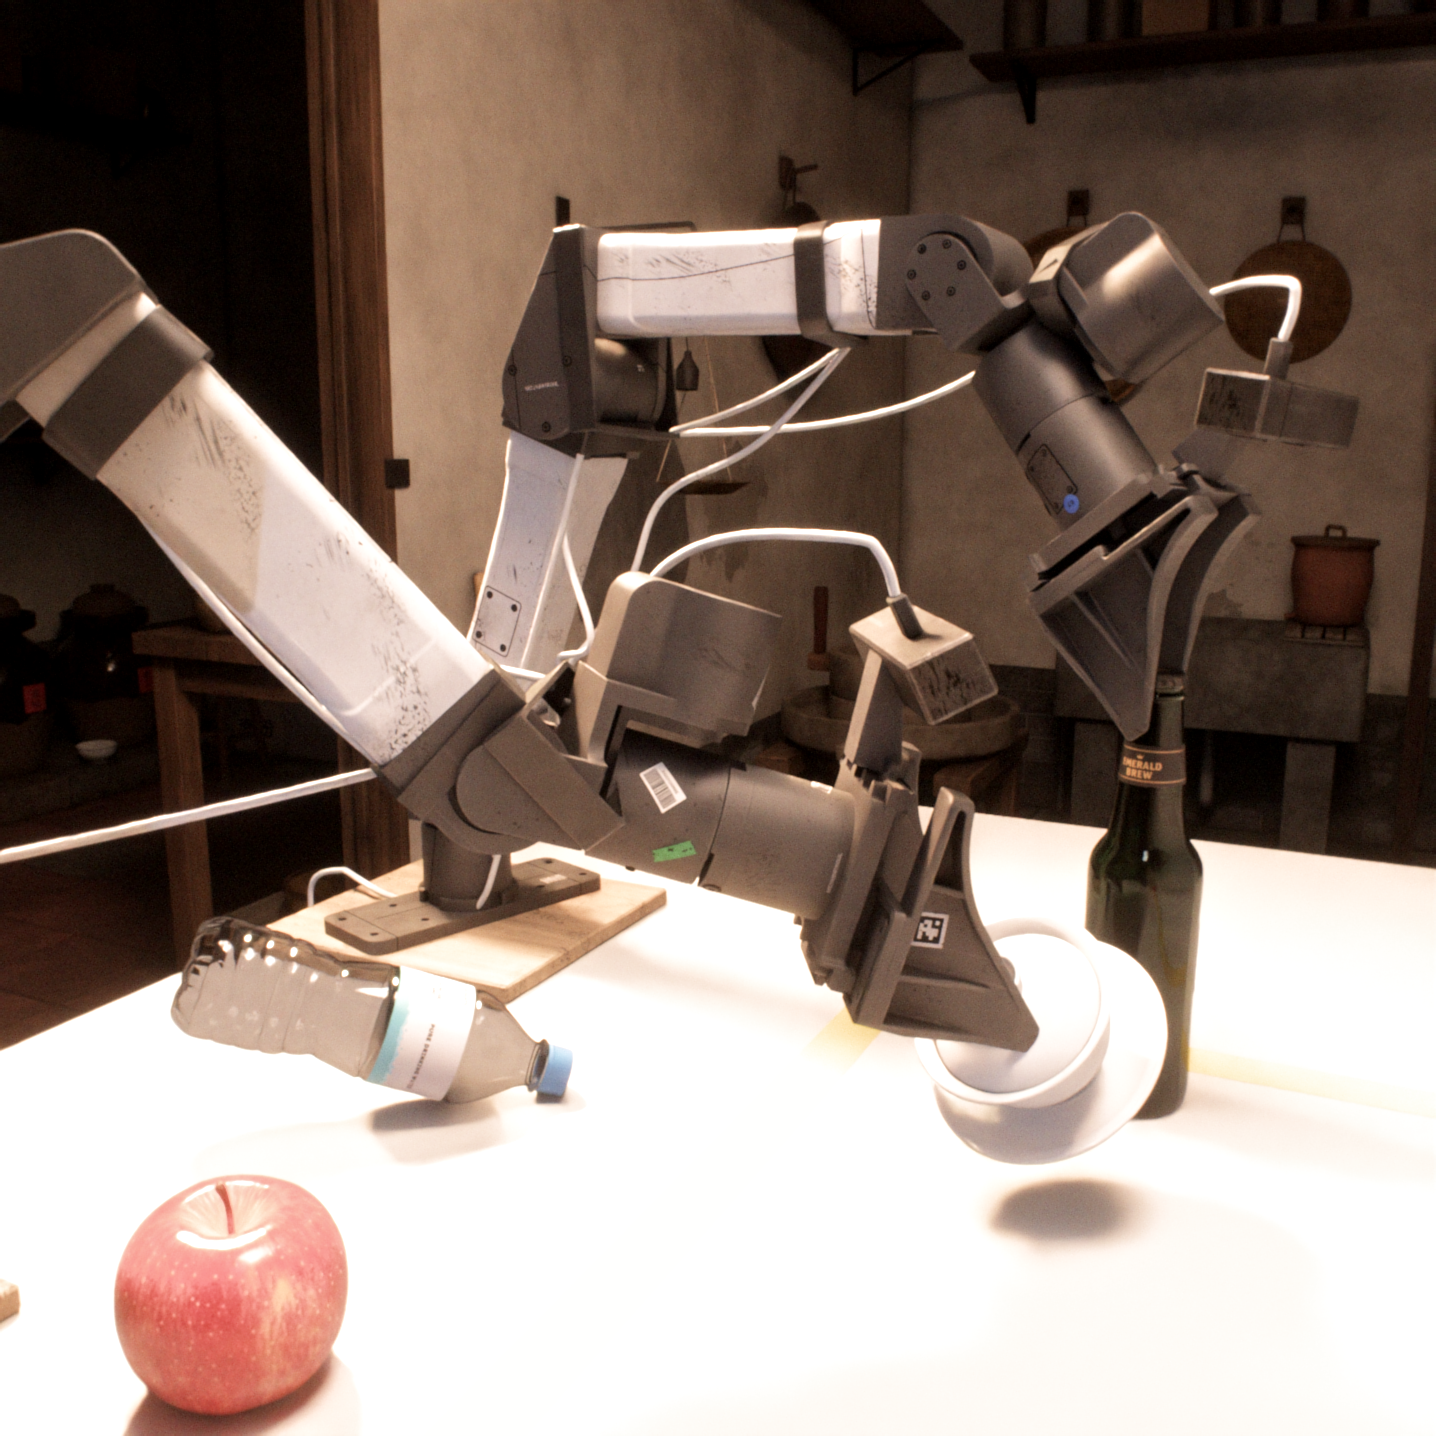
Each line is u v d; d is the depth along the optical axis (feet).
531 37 7.545
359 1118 2.300
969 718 9.967
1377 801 12.900
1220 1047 2.580
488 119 7.260
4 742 13.728
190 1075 2.446
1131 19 12.095
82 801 14.249
